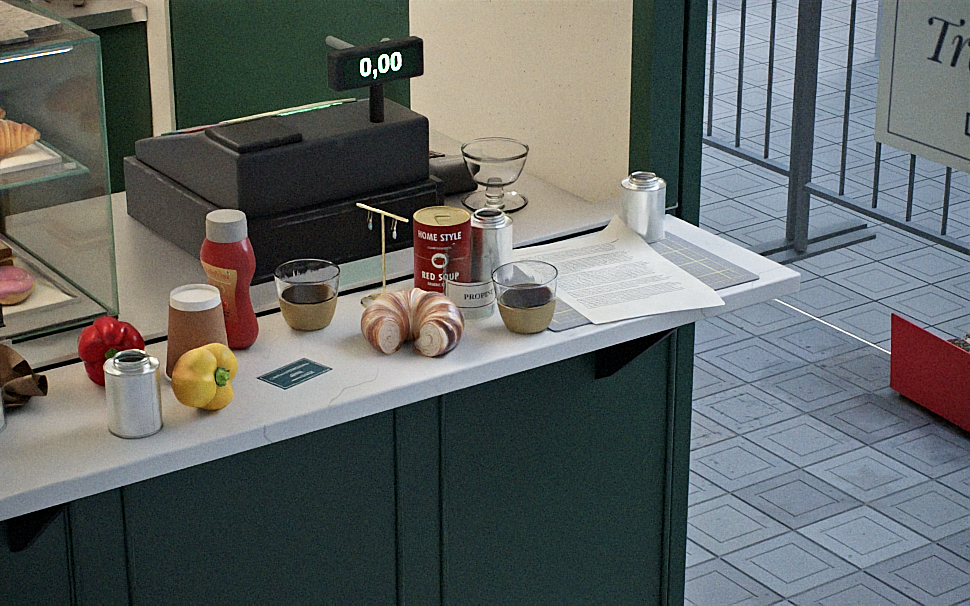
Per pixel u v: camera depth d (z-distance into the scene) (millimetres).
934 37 5273
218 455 2664
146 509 3008
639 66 3295
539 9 3584
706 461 4750
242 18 4497
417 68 3321
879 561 4339
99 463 2591
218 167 3229
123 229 3464
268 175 3210
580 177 3592
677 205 3388
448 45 3838
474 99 3807
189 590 3095
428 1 3861
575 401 3404
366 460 3203
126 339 2772
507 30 3675
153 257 3351
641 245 3231
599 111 3507
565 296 3059
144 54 4873
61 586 2969
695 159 3384
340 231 3292
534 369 3334
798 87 5779
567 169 3618
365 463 3204
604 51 3461
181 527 3052
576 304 3032
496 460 3349
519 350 2895
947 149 5322
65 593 2977
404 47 3295
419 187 3350
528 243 3241
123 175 4941
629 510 3550
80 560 2967
